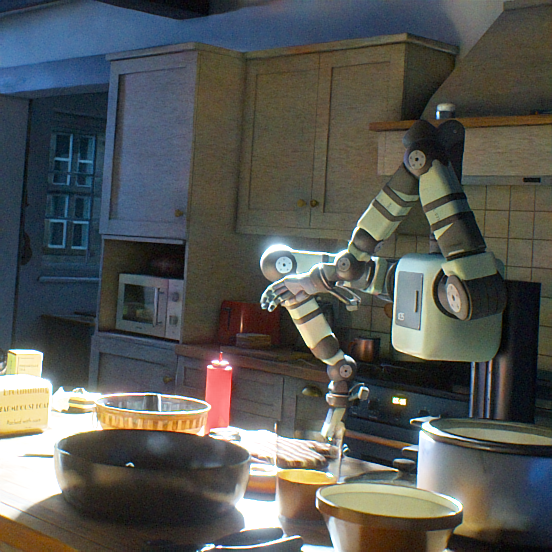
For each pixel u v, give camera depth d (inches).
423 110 162.68
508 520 63.77
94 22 241.35
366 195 163.23
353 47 166.94
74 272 313.41
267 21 200.06
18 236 273.61
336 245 182.37
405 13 176.16
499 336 90.91
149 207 184.30
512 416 92.59
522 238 156.27
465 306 85.49
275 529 64.00
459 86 151.85
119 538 62.12
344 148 167.29
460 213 86.85
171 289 182.43
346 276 92.96
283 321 189.95
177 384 174.54
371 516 55.40
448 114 145.69
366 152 163.95
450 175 88.57
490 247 160.04
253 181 181.66
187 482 65.20
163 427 83.22
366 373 151.58
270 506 71.91
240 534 63.01
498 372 93.66
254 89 182.96
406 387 140.52
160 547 59.79
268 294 97.41
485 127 140.02
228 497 67.28
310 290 95.09
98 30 239.94
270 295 97.96
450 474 65.75
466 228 86.61
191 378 172.62
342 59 168.78
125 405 91.28
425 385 140.76
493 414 93.98
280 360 159.76
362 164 164.33
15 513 66.02
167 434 77.50
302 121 174.44
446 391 137.01
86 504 66.63
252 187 181.72
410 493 62.20
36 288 298.14
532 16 146.08
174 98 181.83
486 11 164.58
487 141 139.58
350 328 178.67
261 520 68.16
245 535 63.22
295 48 175.49
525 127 135.61
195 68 177.97
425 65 162.99
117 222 190.10
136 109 189.34
